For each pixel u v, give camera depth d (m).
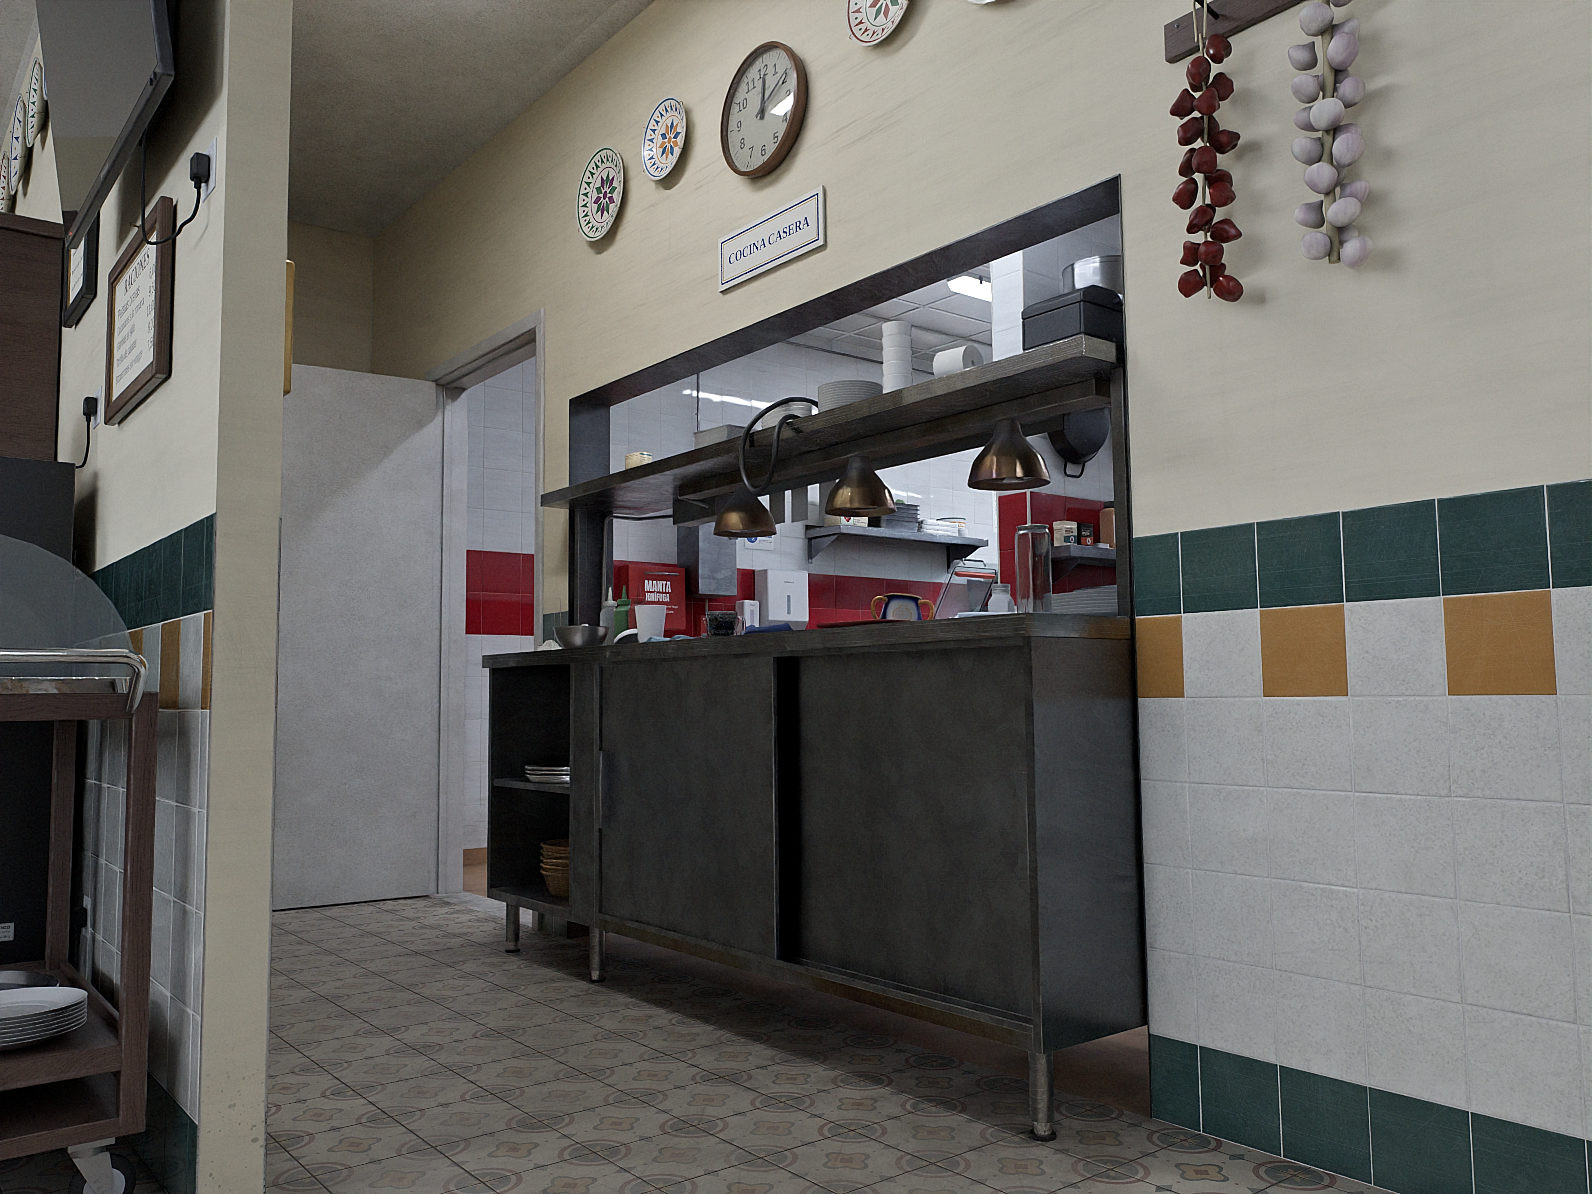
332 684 4.656
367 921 4.272
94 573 2.667
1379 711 1.915
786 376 7.114
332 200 5.264
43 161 3.688
